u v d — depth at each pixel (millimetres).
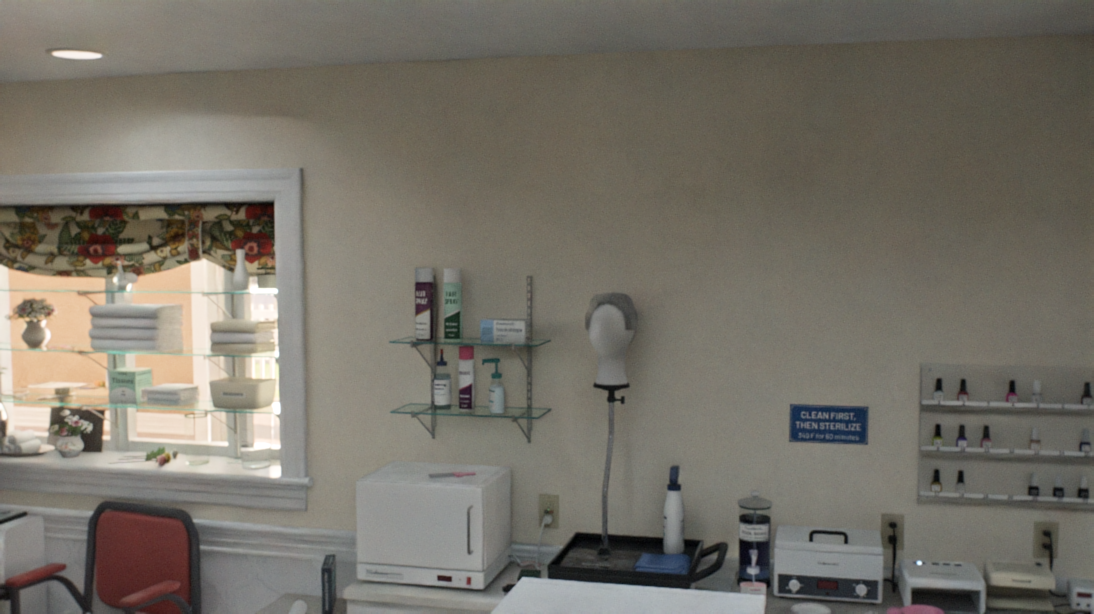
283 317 3854
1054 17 2931
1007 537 3315
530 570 3471
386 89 3718
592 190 3564
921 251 3324
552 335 3630
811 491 3454
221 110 3877
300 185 3803
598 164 3554
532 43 3352
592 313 3382
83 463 4107
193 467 4040
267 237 4076
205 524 3973
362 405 3817
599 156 3551
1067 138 3200
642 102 3505
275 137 3832
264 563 3951
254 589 3969
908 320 3347
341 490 3859
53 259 4276
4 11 2812
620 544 3520
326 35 3201
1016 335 3272
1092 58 3168
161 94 3933
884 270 3354
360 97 3743
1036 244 3241
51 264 4278
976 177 3270
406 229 3733
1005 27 3078
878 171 3340
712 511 3536
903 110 3310
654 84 3492
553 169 3592
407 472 3535
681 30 3143
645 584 3164
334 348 3829
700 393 3521
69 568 4164
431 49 3453
